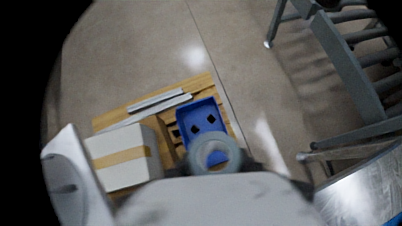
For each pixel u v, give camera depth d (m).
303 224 0.065
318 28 0.689
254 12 1.252
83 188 0.227
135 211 0.076
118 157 0.630
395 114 0.581
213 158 0.902
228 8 1.260
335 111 1.102
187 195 0.087
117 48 1.202
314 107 1.107
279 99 1.118
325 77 1.148
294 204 0.078
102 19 1.267
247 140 1.068
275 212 0.071
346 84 0.672
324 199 0.244
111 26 1.246
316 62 1.170
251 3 1.271
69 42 1.236
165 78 1.149
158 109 0.915
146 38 1.213
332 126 1.083
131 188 0.752
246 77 1.147
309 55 1.180
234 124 1.087
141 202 0.086
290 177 1.026
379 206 0.240
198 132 0.928
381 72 1.162
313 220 0.068
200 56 1.178
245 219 0.067
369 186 0.247
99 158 0.629
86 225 0.221
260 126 1.085
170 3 1.278
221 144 0.182
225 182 0.100
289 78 1.145
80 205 0.216
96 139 0.644
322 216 0.240
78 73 1.169
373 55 0.629
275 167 1.037
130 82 1.146
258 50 1.186
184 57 1.178
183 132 0.834
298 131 1.078
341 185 0.248
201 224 0.064
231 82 1.141
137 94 1.129
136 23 1.244
